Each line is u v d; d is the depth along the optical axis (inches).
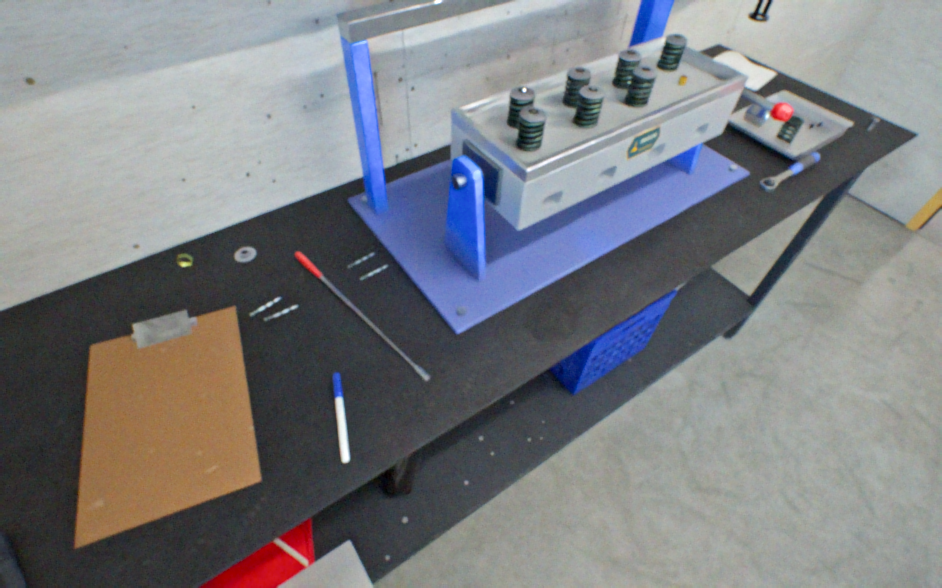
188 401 29.50
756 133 47.21
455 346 32.39
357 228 39.46
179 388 30.05
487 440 57.28
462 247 35.27
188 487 26.31
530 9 42.57
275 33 32.38
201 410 29.14
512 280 35.61
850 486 63.02
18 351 31.72
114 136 31.03
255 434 28.36
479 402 29.82
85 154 30.78
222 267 36.59
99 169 31.77
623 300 35.06
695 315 69.39
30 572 23.79
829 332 78.56
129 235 35.68
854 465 64.78
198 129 33.59
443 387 30.44
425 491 53.51
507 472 54.93
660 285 36.01
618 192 42.17
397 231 38.73
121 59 28.66
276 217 40.17
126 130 31.19
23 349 31.82
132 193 33.89
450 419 29.10
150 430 28.31
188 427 28.46
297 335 32.79
